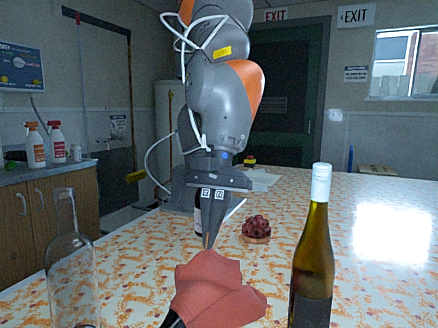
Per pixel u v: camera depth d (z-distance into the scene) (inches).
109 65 97.38
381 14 96.18
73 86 85.48
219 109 22.01
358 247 34.37
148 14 112.86
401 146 100.52
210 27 26.35
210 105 22.18
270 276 28.24
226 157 22.72
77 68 86.12
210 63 23.63
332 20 102.46
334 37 103.16
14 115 71.10
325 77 106.30
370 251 33.44
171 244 34.51
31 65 69.22
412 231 39.12
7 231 55.80
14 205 56.52
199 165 20.61
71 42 83.44
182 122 42.71
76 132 88.02
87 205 73.05
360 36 99.77
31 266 60.91
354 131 105.93
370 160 105.40
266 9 111.13
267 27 111.70
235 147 22.51
